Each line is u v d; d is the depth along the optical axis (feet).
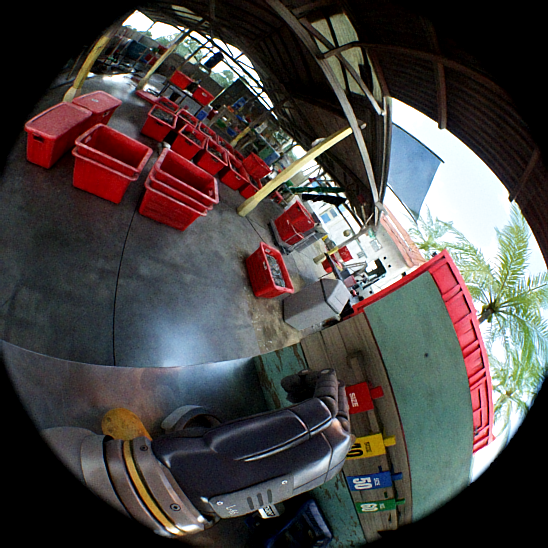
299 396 0.429
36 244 1.054
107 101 2.210
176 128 7.106
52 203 1.453
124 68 4.067
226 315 4.832
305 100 8.540
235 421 0.193
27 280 0.773
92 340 1.700
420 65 1.352
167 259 4.057
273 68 11.903
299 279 10.915
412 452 0.431
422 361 0.670
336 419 0.220
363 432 0.700
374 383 0.799
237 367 1.195
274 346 5.759
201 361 3.411
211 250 5.716
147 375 0.661
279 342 6.099
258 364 1.319
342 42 3.293
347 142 9.165
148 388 0.620
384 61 2.312
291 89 12.761
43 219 1.232
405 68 1.904
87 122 1.937
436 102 2.049
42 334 0.828
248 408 1.026
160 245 4.042
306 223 10.506
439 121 2.346
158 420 0.541
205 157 7.403
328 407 0.219
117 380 0.505
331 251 15.656
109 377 0.477
